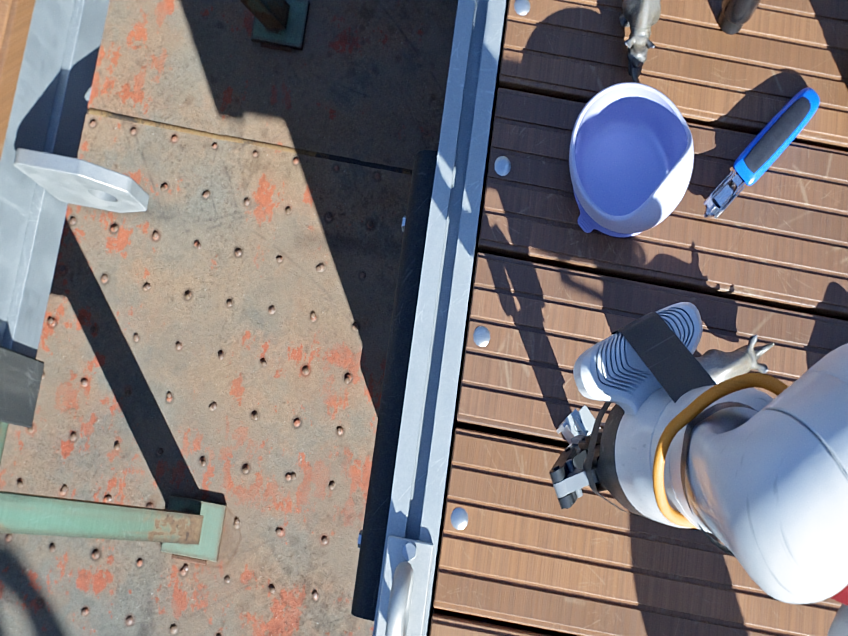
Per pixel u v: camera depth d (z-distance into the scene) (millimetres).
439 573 709
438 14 1443
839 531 302
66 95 708
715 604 710
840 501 303
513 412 732
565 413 732
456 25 785
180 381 1338
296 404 1336
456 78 777
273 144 1400
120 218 1377
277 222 1381
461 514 715
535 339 742
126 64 1419
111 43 1424
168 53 1423
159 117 1405
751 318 749
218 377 1340
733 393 407
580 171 748
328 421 1333
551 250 755
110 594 1286
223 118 1407
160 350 1345
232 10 1437
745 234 760
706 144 773
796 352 745
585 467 544
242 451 1323
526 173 765
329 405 1337
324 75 1422
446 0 1447
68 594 1285
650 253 756
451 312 743
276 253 1373
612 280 754
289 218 1383
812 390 329
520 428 732
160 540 1201
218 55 1424
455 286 747
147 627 1279
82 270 1363
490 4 789
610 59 784
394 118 1413
